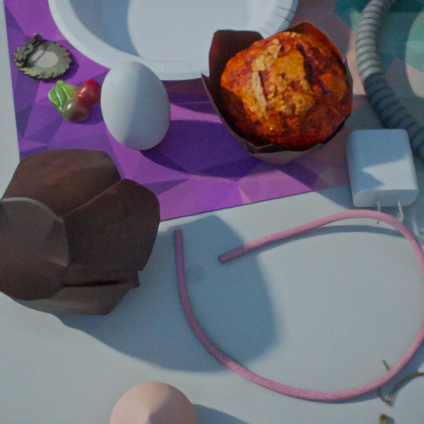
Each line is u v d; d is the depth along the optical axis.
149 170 0.392
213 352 0.336
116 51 0.399
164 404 0.276
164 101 0.366
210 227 0.375
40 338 0.343
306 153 0.355
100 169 0.329
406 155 0.372
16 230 0.300
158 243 0.370
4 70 0.429
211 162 0.395
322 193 0.386
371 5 0.436
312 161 0.395
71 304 0.313
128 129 0.364
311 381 0.333
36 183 0.309
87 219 0.302
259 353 0.340
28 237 0.299
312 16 0.452
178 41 0.439
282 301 0.354
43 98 0.417
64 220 0.294
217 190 0.385
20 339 0.343
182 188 0.386
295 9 0.418
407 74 0.428
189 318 0.344
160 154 0.397
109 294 0.321
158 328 0.346
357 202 0.375
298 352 0.341
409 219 0.378
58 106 0.407
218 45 0.372
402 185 0.363
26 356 0.339
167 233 0.373
